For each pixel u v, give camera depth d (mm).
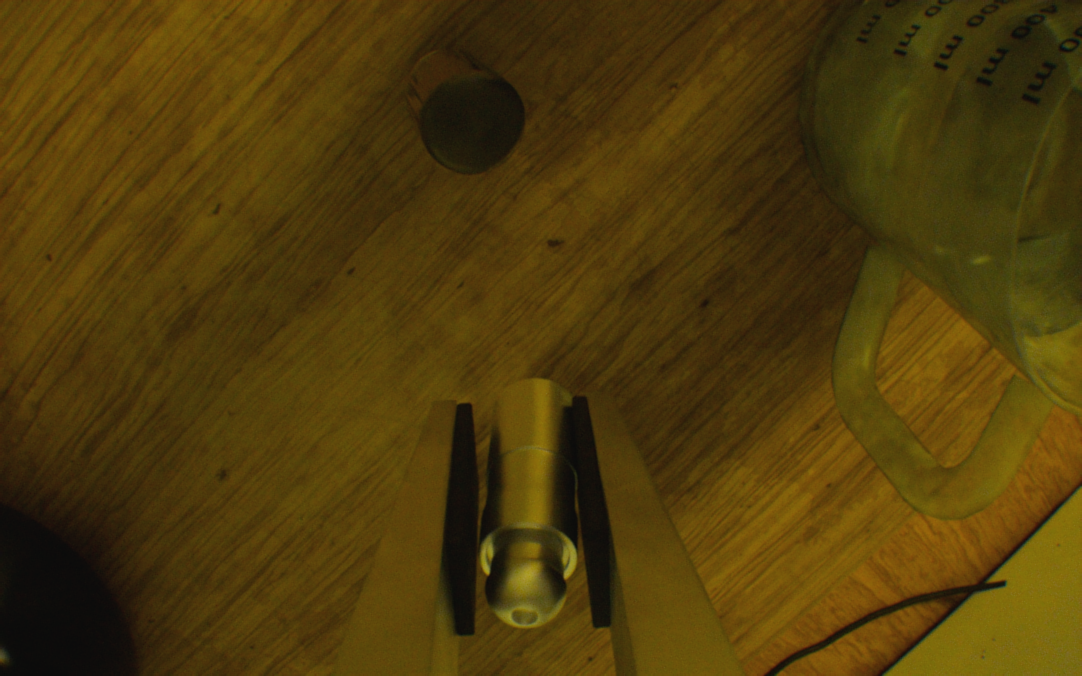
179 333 251
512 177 255
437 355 273
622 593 91
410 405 277
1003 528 785
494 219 259
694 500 317
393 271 259
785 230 281
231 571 288
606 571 106
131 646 269
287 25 224
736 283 285
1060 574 735
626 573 94
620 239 270
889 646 813
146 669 297
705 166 267
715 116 261
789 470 322
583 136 255
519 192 258
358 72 234
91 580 257
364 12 227
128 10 212
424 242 257
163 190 234
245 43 223
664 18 245
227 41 222
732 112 261
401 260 258
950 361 319
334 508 286
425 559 98
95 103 220
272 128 234
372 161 245
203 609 291
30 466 256
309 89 232
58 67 213
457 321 270
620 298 278
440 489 111
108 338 247
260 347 259
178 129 228
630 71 250
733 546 330
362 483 285
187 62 222
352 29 229
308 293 256
